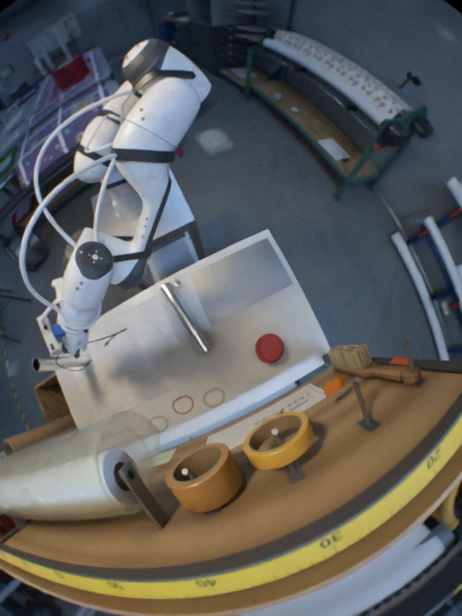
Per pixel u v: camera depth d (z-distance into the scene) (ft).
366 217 5.595
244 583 0.282
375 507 0.305
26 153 2.804
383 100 2.531
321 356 2.235
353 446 0.705
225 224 5.525
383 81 2.641
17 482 0.609
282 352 2.141
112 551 0.523
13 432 4.797
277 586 0.273
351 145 5.040
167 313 2.287
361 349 1.227
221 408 2.179
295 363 2.228
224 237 5.482
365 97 2.847
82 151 1.165
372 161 5.141
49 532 0.635
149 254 1.366
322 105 5.265
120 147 0.805
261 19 3.324
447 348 5.104
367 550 0.262
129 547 0.553
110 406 2.168
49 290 5.357
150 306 2.293
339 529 0.301
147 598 0.277
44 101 3.190
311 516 0.483
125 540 0.604
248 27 3.455
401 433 0.583
